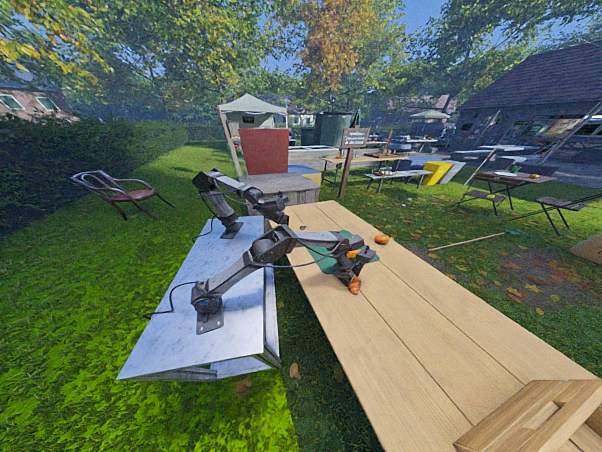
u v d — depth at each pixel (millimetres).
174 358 439
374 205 2875
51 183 2596
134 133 5398
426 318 558
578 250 1746
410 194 3333
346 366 444
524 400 363
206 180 698
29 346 991
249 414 768
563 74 8343
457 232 2173
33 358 958
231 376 833
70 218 2325
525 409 337
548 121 8365
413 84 20423
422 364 450
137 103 36683
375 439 727
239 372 830
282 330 1087
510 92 9467
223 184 689
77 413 767
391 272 732
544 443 254
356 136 2354
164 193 3210
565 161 6866
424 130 14941
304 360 969
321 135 6501
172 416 773
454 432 350
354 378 423
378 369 439
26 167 2253
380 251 855
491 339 505
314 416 779
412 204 2921
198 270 704
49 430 738
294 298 1307
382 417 367
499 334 517
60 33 7382
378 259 799
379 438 343
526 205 2892
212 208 2664
